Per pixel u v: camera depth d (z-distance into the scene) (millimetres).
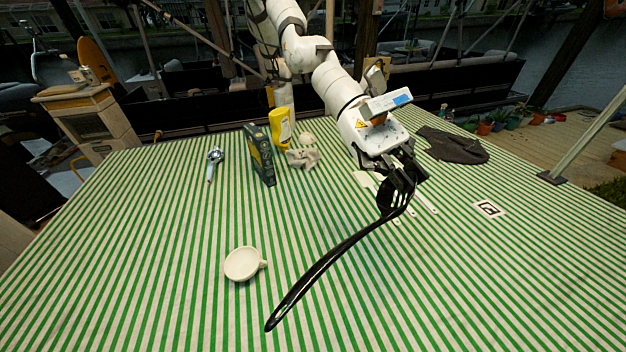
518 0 2662
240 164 829
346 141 365
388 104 304
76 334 393
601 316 385
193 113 2435
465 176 722
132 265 502
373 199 650
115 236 572
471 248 507
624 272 446
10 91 2662
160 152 926
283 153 883
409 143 367
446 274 460
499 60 3193
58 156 2548
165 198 687
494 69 3243
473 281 446
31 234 851
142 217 624
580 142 607
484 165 768
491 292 427
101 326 402
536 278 445
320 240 540
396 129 355
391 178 335
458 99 3407
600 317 384
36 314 422
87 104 1308
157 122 2367
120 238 566
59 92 1248
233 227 583
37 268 503
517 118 2759
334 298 429
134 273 486
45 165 2481
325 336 379
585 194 634
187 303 431
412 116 1139
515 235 530
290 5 427
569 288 426
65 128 1345
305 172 773
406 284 446
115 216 631
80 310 426
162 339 383
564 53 2814
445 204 623
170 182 754
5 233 801
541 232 534
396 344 366
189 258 512
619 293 415
